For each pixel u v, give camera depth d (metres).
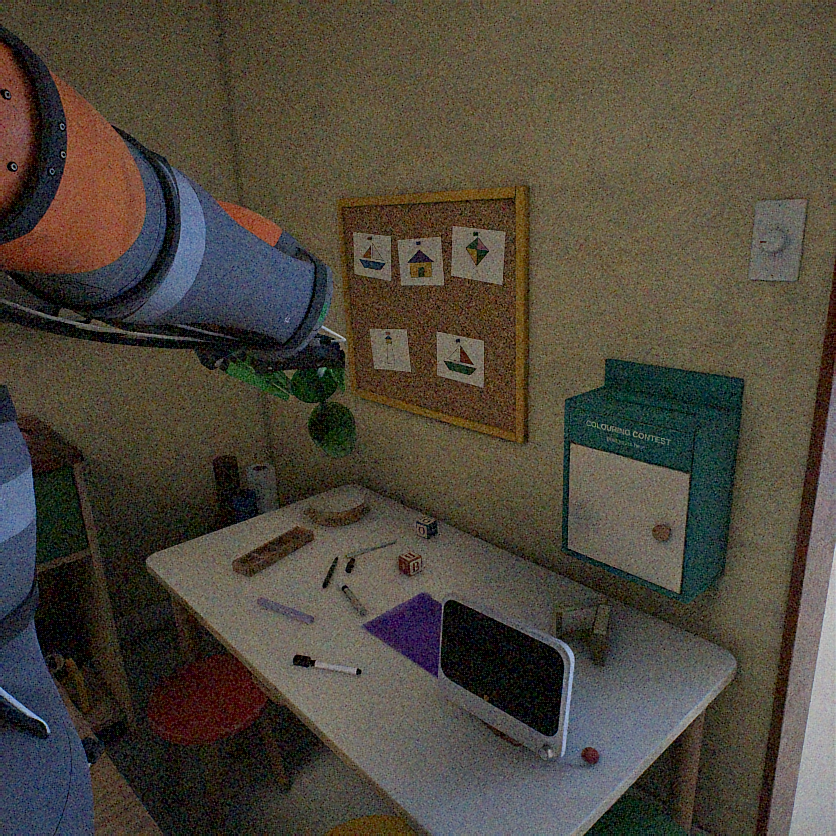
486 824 0.859
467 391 1.516
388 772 0.945
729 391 1.066
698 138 1.020
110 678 1.761
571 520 1.218
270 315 0.629
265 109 1.883
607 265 1.188
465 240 1.411
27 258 0.360
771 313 1.000
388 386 1.734
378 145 1.565
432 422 1.654
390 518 1.722
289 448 2.248
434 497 1.718
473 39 1.291
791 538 1.056
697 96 1.007
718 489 1.068
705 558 1.088
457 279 1.457
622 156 1.119
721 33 0.962
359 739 1.007
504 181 1.315
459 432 1.587
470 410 1.523
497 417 1.464
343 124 1.643
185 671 1.533
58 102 0.327
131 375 1.984
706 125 1.007
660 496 1.067
